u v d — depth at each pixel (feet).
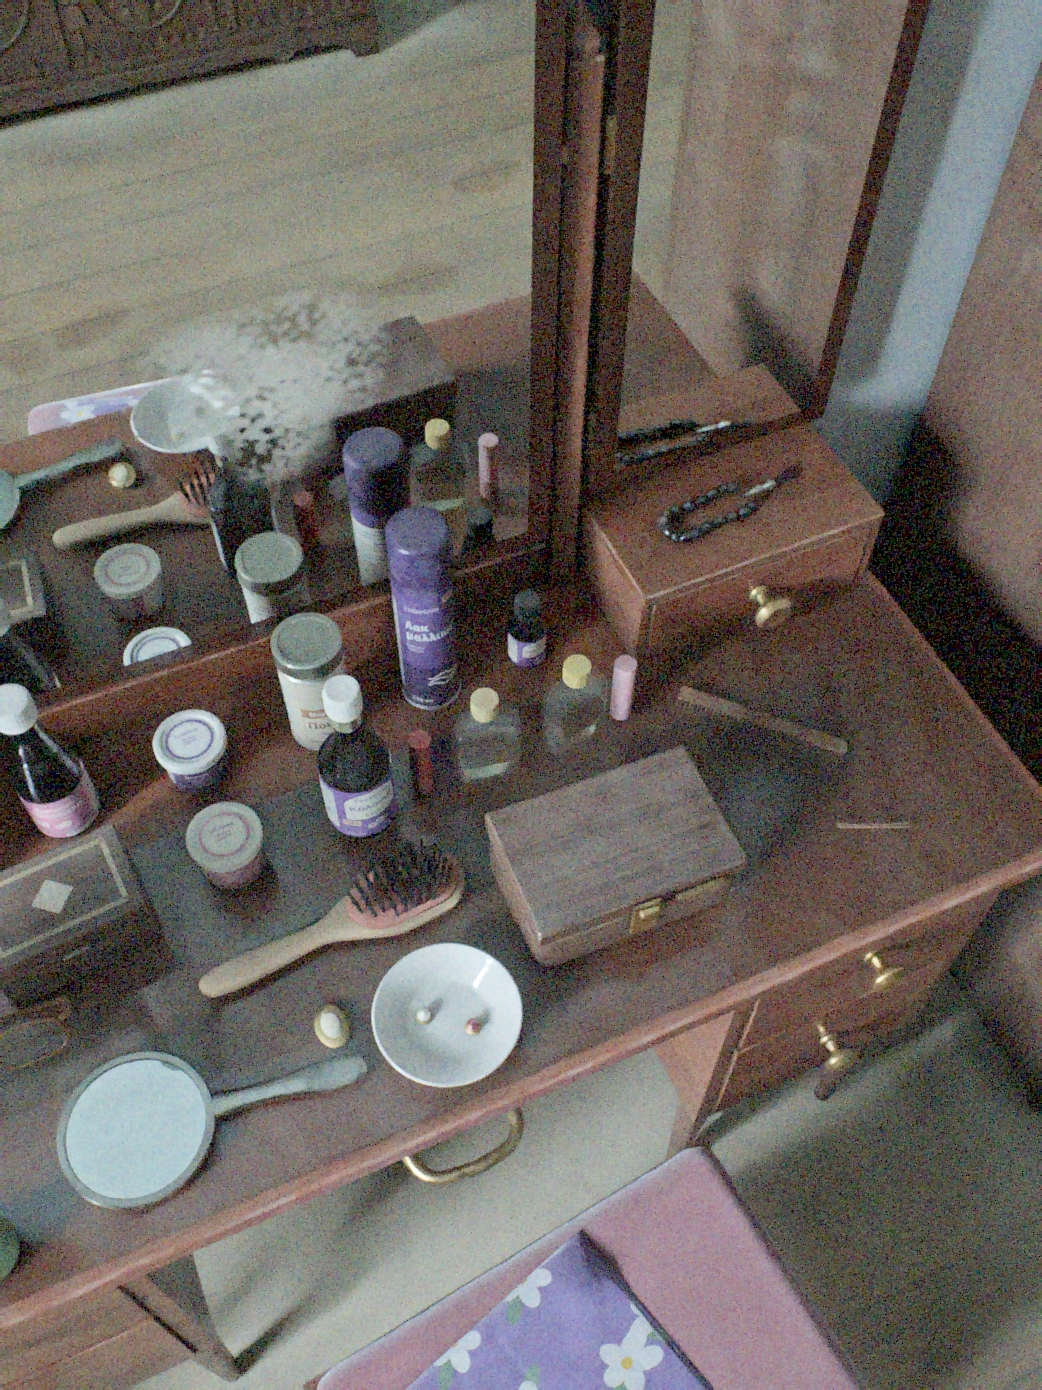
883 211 3.606
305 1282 5.125
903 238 3.723
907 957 3.963
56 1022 3.100
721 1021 3.816
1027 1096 5.528
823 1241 5.225
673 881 3.181
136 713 3.691
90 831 3.530
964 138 3.523
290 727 3.727
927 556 4.603
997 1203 5.311
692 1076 4.308
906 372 4.211
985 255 3.809
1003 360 3.890
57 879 3.211
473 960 3.237
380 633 3.880
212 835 3.339
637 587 3.642
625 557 3.701
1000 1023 5.235
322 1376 3.723
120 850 3.258
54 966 3.169
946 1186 5.348
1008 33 3.307
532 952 3.257
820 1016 4.066
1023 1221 5.271
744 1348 3.633
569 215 2.970
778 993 3.677
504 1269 3.763
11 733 3.142
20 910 3.163
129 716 3.688
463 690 3.804
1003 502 4.114
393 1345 3.641
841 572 3.959
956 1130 5.478
